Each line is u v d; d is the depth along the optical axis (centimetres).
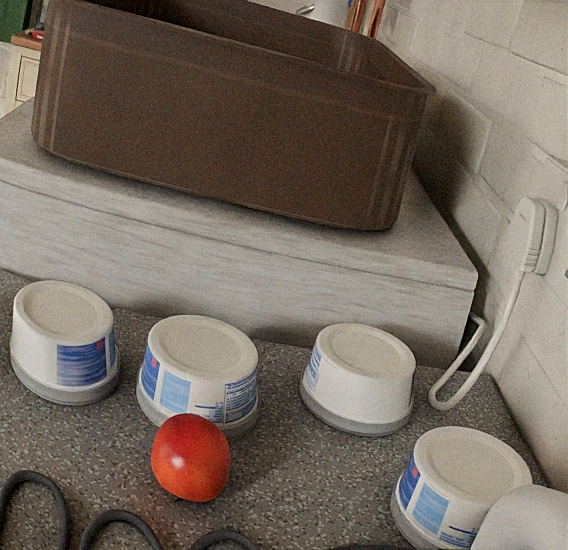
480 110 89.2
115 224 56.3
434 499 40.7
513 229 55.7
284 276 62.4
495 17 90.0
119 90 56.3
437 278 67.4
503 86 82.6
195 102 58.9
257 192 62.5
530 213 53.2
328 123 63.2
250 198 62.4
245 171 61.7
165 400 42.6
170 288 59.2
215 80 59.1
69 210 54.6
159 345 44.3
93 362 41.3
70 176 55.0
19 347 38.5
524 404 60.4
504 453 46.8
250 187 62.1
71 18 53.7
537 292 62.9
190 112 58.9
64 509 29.3
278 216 65.3
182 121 58.8
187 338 47.1
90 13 54.0
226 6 107.9
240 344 49.1
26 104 67.9
